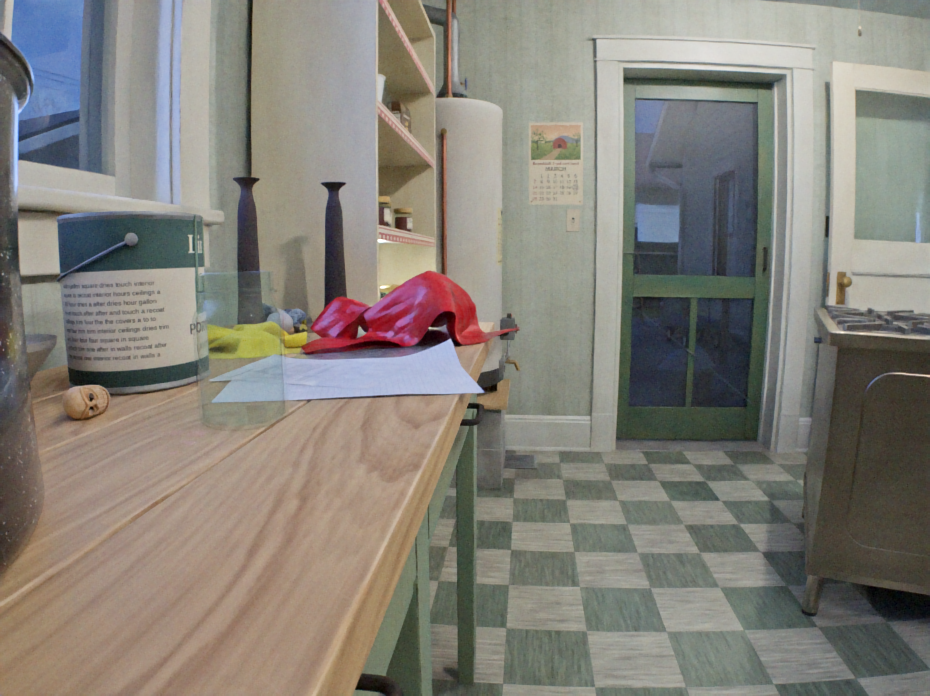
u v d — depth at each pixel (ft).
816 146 8.765
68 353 1.887
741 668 4.271
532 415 9.967
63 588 0.704
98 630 0.623
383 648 1.357
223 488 1.094
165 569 0.781
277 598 0.726
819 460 5.178
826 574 4.719
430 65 6.821
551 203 9.403
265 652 0.614
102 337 1.819
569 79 9.076
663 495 7.920
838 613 4.858
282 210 4.353
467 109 7.623
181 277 1.968
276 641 0.636
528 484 8.453
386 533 0.924
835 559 4.628
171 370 1.955
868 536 4.459
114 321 1.821
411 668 1.889
